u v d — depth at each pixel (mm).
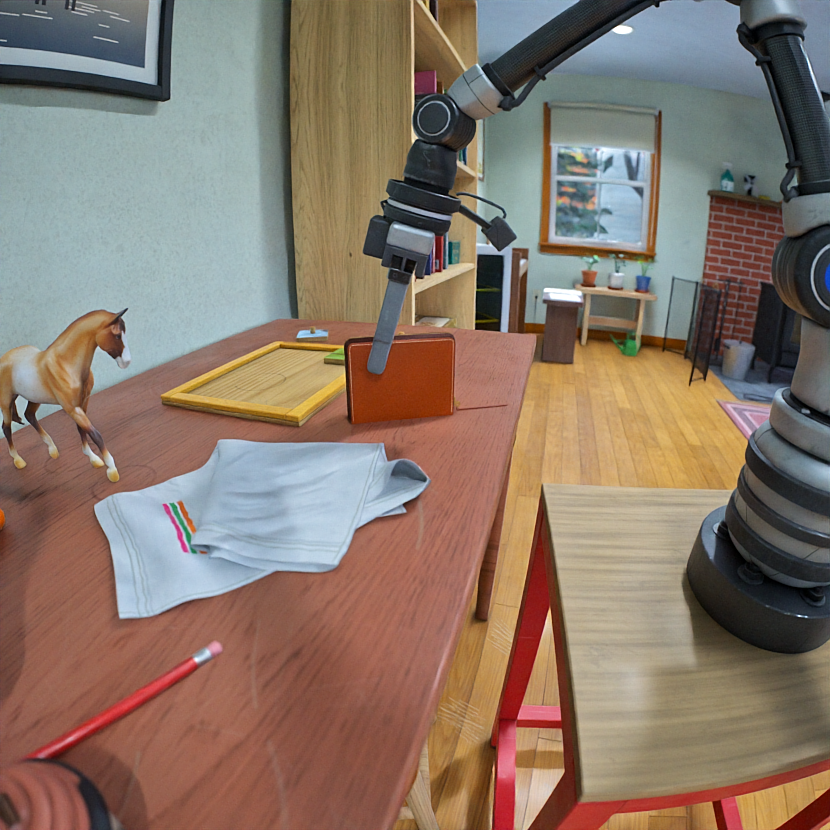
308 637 222
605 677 286
